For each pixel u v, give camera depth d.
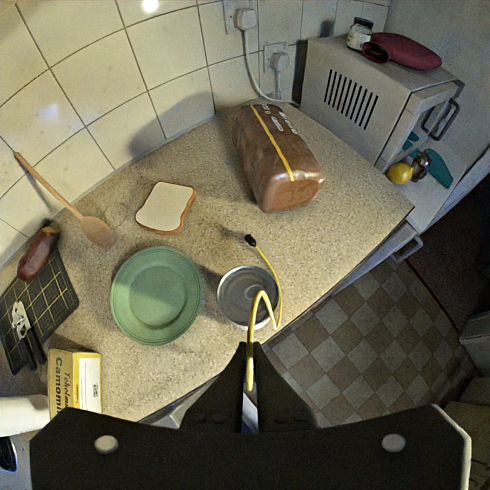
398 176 0.495
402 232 0.550
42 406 0.261
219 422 0.058
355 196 0.442
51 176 0.395
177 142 0.536
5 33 0.121
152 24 0.280
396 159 0.512
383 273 1.276
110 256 0.421
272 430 0.054
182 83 0.433
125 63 0.320
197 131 0.548
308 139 0.514
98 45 0.257
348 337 1.150
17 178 0.332
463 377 0.930
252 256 0.403
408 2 0.361
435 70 0.388
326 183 0.458
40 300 0.388
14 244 0.425
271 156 0.339
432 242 1.331
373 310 1.194
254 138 0.363
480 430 0.459
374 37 0.359
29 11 0.122
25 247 0.451
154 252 0.400
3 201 0.335
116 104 0.381
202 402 0.069
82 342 0.354
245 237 0.404
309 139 0.514
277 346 1.165
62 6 0.155
